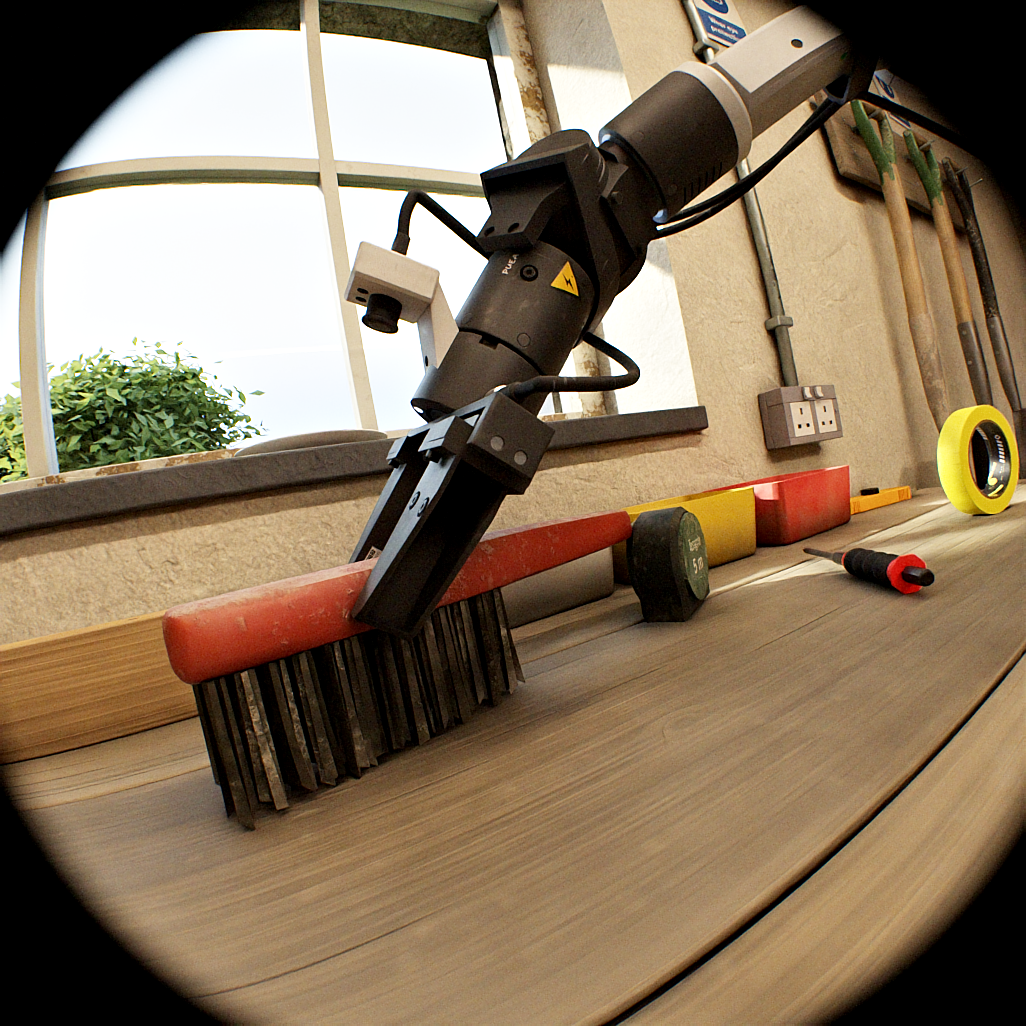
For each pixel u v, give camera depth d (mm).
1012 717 142
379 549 257
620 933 104
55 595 366
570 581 428
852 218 935
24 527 347
